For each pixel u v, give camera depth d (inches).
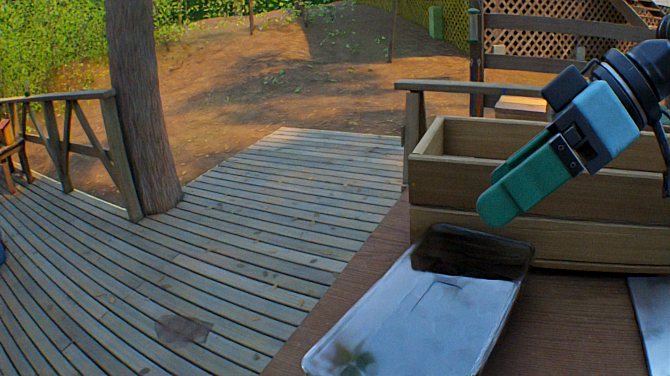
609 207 21.34
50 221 90.77
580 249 22.80
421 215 25.01
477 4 118.52
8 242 78.04
